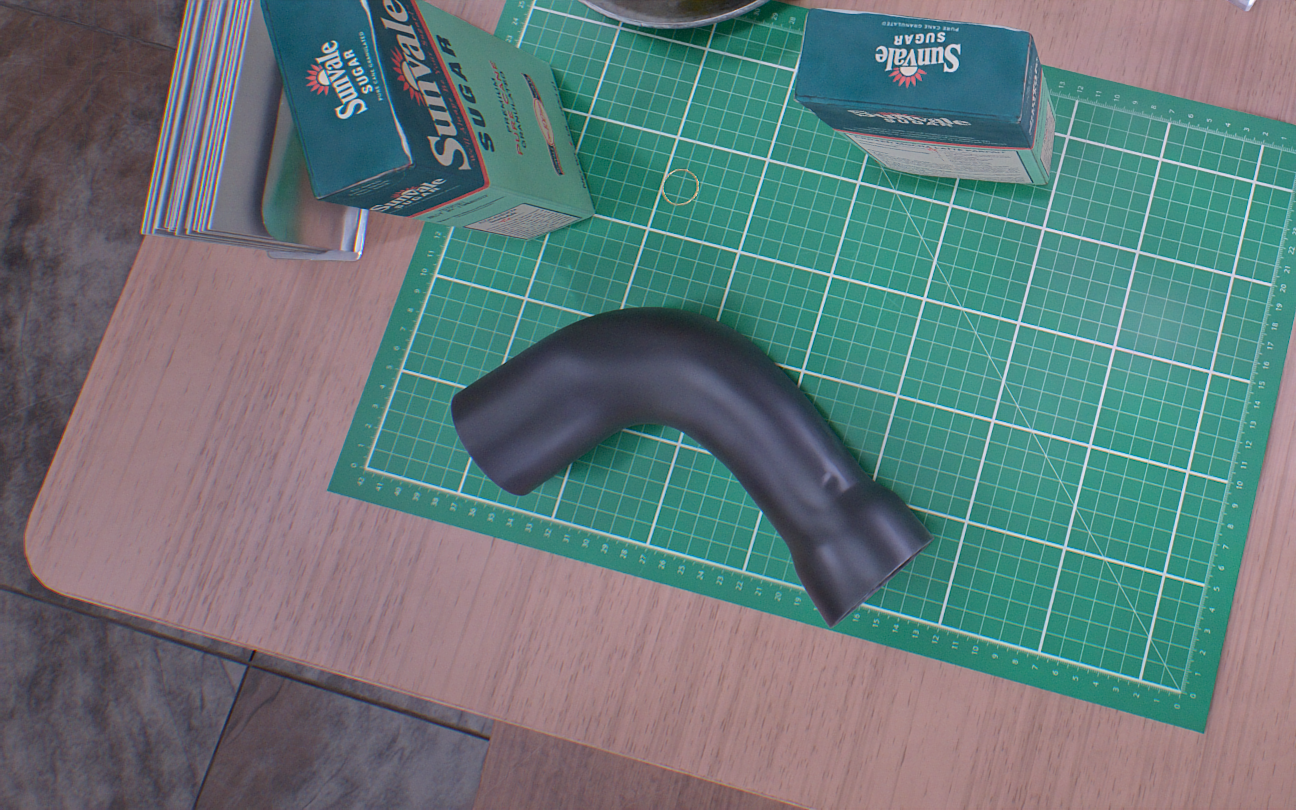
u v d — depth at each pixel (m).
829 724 0.605
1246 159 0.656
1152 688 0.602
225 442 0.640
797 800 0.598
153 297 0.657
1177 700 0.601
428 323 0.648
